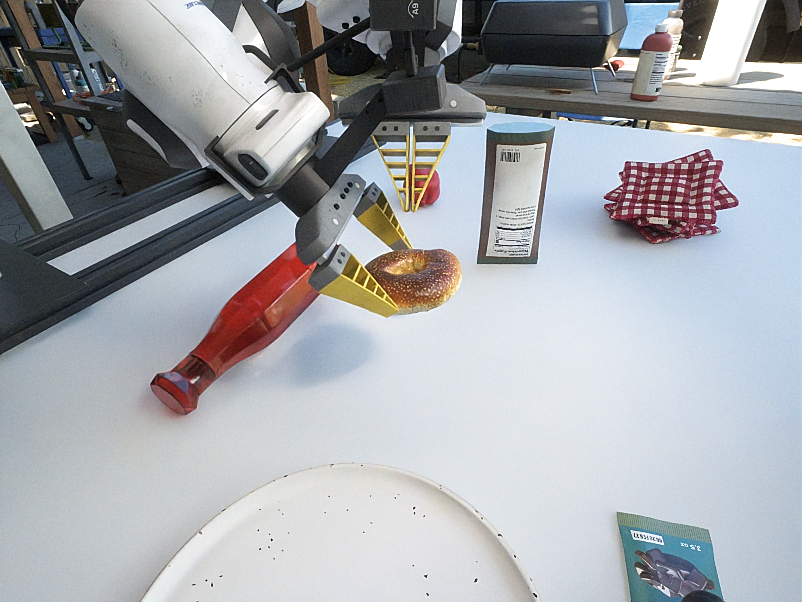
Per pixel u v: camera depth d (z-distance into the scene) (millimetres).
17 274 707
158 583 366
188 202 1003
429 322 632
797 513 399
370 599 356
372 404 522
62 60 2552
